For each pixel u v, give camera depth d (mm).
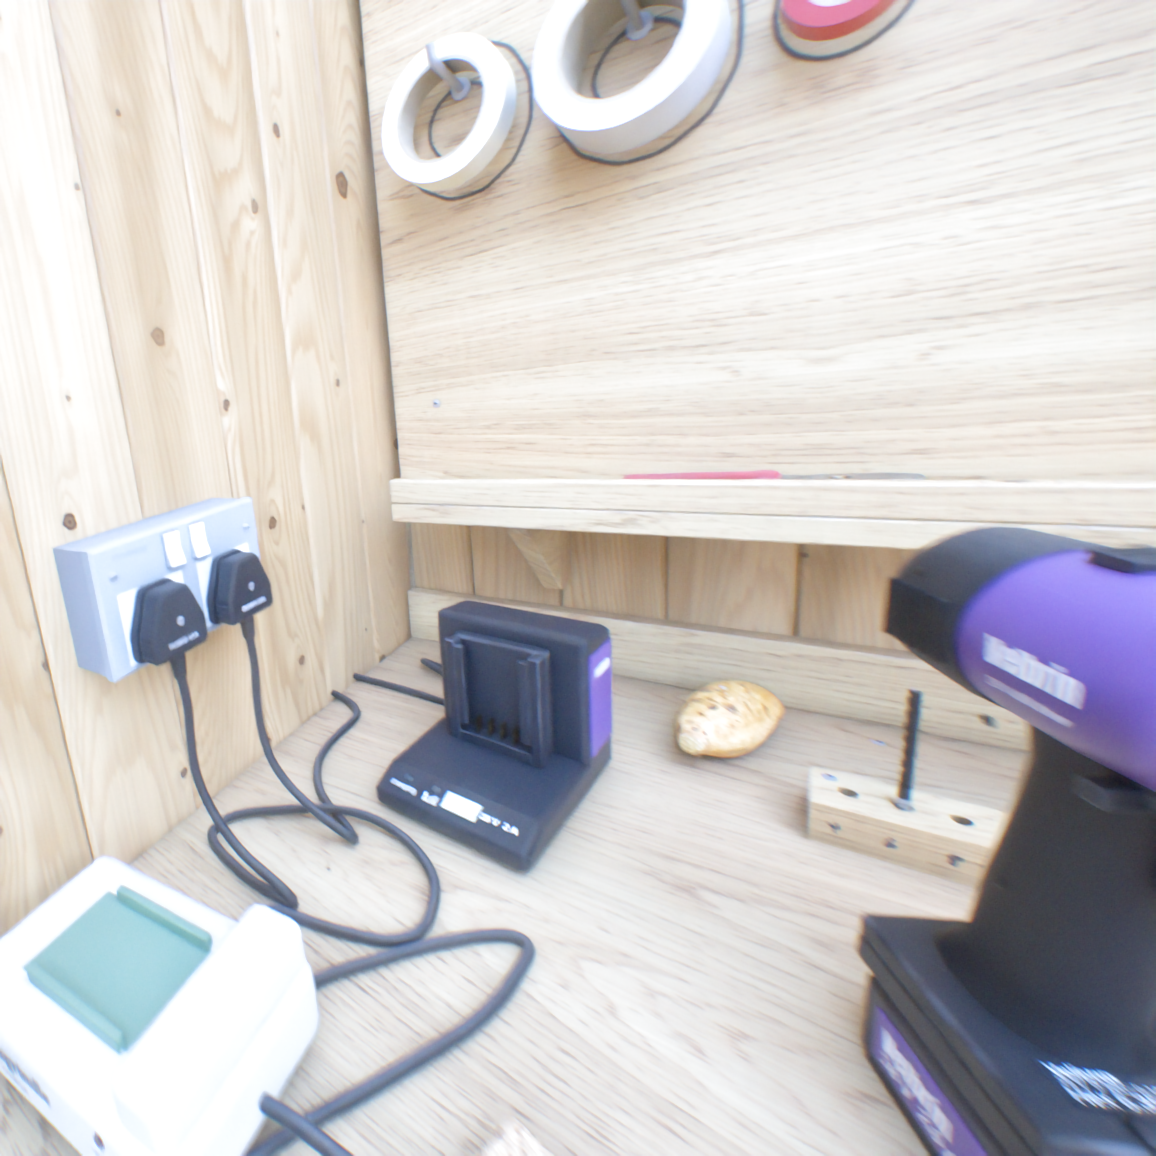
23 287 389
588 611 648
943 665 237
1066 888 211
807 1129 264
